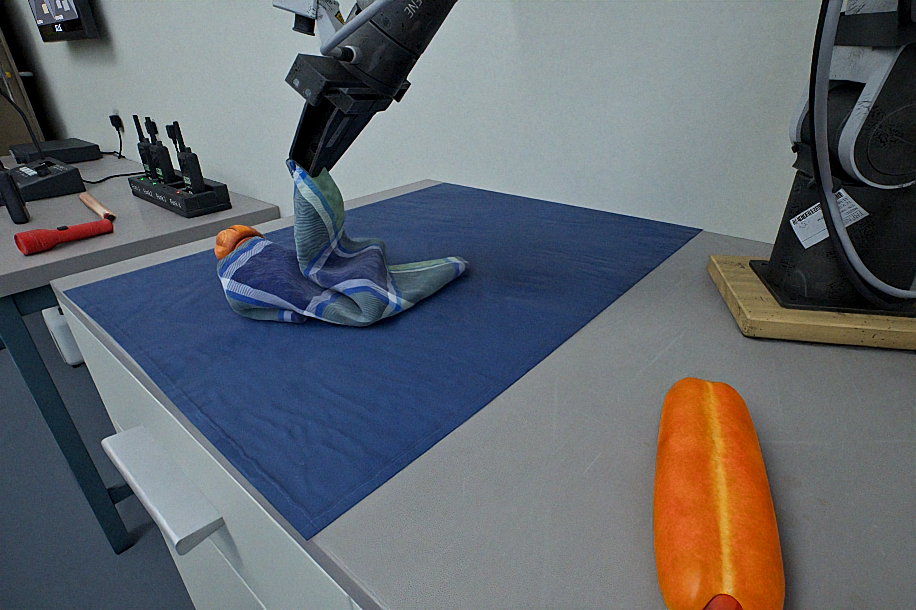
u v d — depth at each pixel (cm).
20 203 114.1
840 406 30.1
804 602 19.6
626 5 56.1
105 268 52.7
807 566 20.9
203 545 45.9
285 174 117.7
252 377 34.0
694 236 57.1
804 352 35.4
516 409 30.5
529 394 31.8
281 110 109.1
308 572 25.1
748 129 52.7
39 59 219.1
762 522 19.5
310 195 42.1
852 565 20.9
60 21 161.4
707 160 56.4
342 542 22.5
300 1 35.7
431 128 82.1
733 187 55.6
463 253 54.0
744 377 32.9
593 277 47.6
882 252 35.5
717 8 50.7
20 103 217.0
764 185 53.6
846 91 34.6
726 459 22.2
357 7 34.6
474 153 78.1
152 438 42.0
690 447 23.0
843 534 22.3
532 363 34.8
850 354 35.0
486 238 58.1
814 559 21.2
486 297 44.3
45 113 246.6
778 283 39.5
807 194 36.1
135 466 38.8
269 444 28.1
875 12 30.5
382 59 35.2
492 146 75.3
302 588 27.2
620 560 21.4
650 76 57.1
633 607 19.6
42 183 135.1
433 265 49.7
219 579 47.1
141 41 143.5
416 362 35.2
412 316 41.4
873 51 30.9
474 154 78.2
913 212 34.0
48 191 136.5
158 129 158.8
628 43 57.4
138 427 43.3
